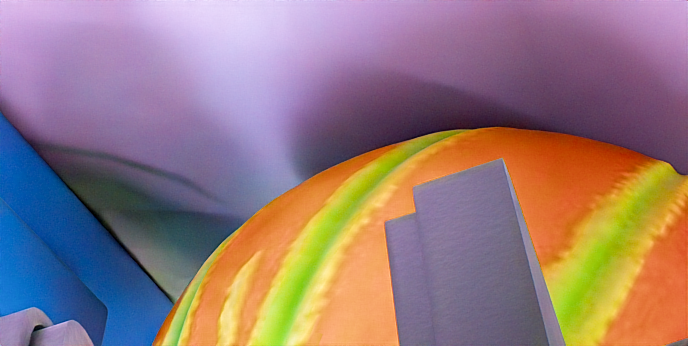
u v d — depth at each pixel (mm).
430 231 86
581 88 268
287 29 270
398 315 83
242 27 273
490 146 252
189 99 295
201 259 347
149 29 278
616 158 249
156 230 340
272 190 318
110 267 338
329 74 279
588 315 224
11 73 299
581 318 224
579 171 243
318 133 297
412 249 88
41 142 319
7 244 288
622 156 250
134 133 309
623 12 248
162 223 337
